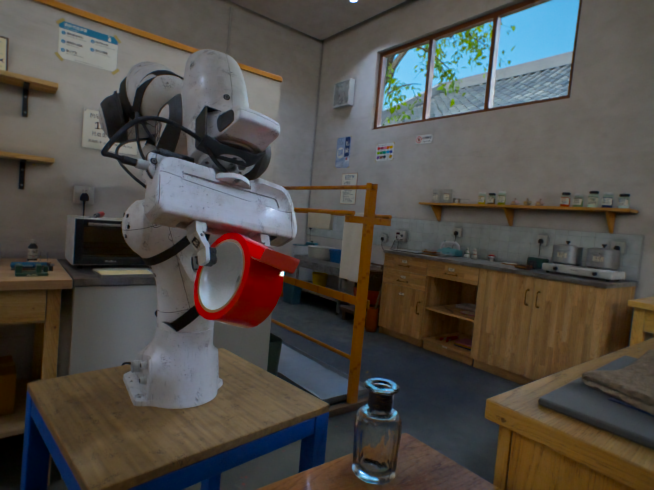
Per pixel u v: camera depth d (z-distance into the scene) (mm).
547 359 2937
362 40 5480
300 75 5982
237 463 698
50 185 1972
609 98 3212
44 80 1790
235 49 5333
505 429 597
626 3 3153
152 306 1760
